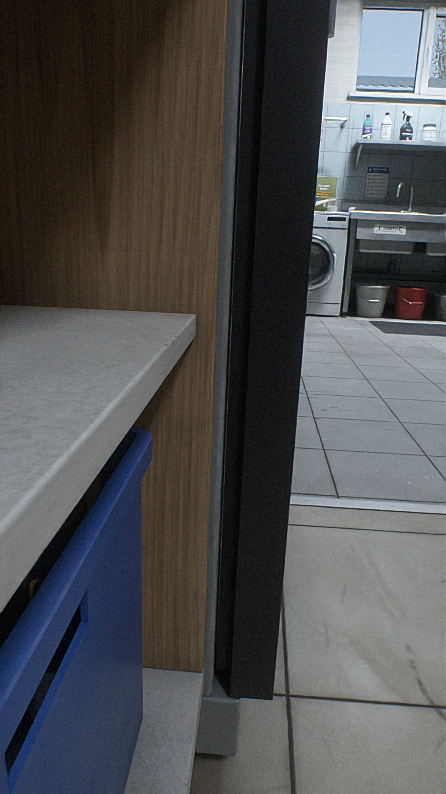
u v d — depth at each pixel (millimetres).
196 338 408
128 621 364
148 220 385
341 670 739
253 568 505
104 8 349
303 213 413
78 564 223
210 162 372
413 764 605
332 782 581
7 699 157
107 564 299
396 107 4555
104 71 359
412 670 744
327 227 4278
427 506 1223
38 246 395
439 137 4599
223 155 405
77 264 397
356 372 2526
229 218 418
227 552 515
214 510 490
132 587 372
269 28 379
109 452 174
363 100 4556
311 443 1592
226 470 491
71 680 244
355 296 5026
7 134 375
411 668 747
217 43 350
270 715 663
